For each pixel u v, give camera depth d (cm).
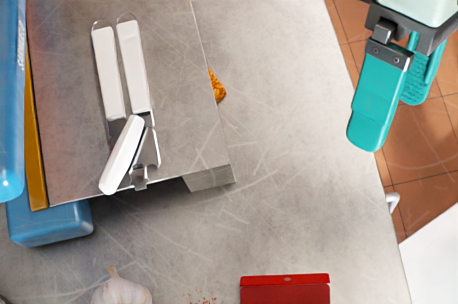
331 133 71.9
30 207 70.1
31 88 73.3
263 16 76.5
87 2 74.3
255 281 69.1
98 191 68.9
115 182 66.2
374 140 44.9
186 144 68.1
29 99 72.8
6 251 76.7
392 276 67.4
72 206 69.9
